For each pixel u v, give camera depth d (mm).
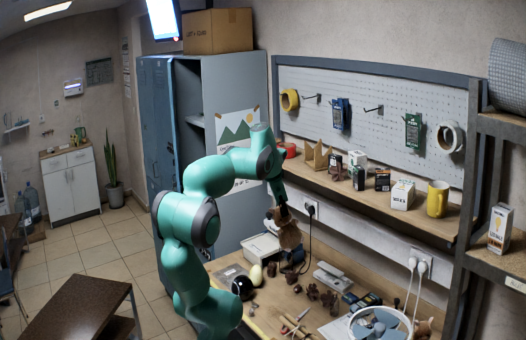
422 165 1517
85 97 5094
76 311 2476
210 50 2142
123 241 4477
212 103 2163
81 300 2601
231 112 2245
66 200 4816
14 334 2721
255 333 1670
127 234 4639
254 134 1414
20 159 4619
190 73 2480
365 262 1939
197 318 1259
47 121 4800
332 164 1763
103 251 4259
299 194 2110
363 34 1693
